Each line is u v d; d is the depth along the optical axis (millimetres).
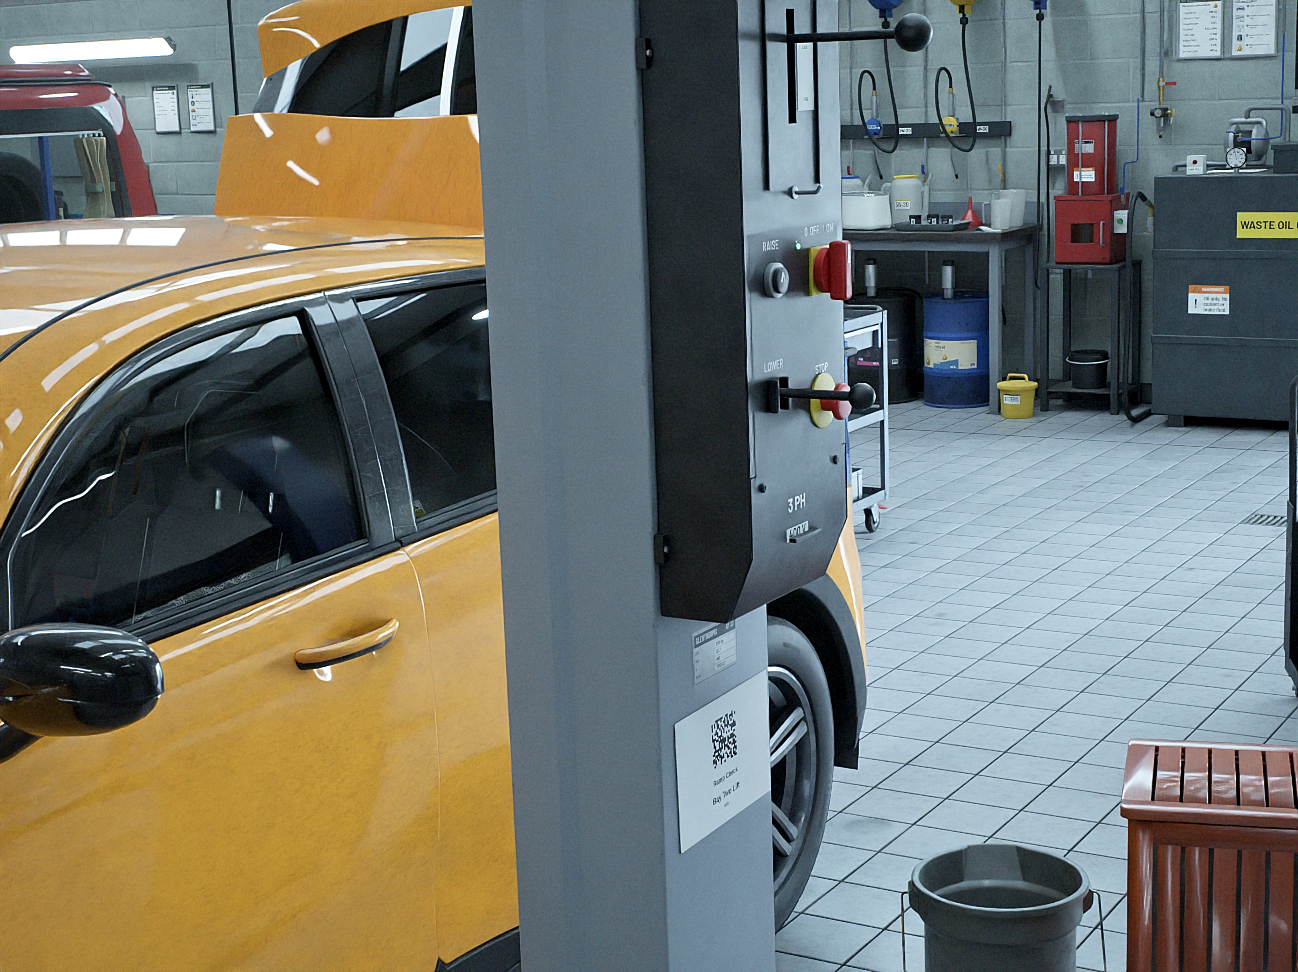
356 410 3150
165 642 2734
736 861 2345
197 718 2736
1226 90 10403
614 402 2125
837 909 4414
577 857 2258
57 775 2534
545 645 2217
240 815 2804
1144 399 10914
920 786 5159
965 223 10822
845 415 2192
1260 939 3146
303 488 3192
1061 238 10599
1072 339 11066
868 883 4550
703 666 2245
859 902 4447
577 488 2169
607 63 2054
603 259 2100
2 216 11250
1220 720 5593
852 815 4973
